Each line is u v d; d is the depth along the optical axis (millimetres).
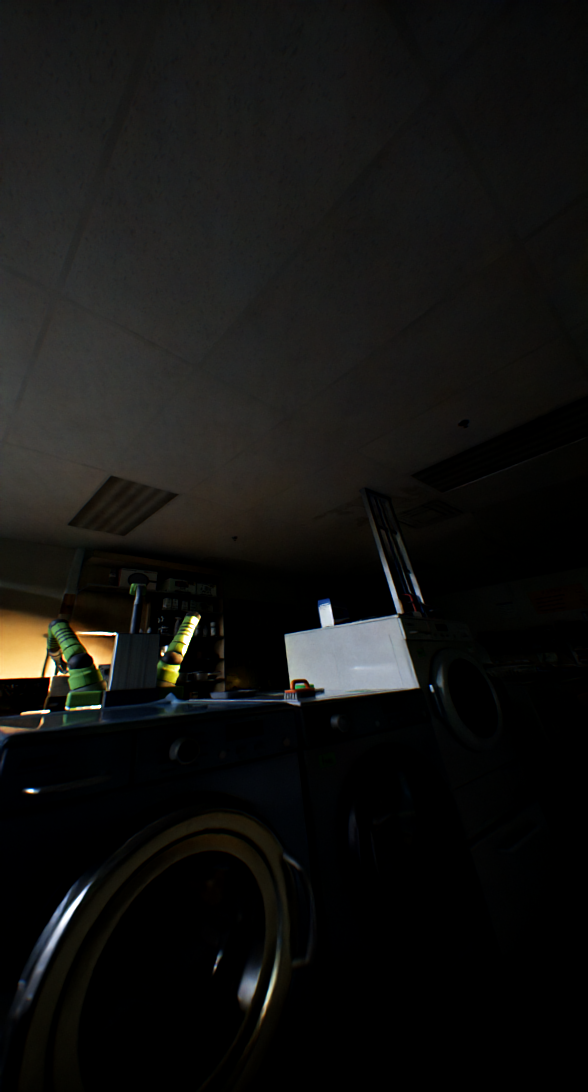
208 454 2440
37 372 1737
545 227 1276
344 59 903
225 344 1651
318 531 3852
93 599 3684
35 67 888
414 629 1661
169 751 770
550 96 982
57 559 3759
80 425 2102
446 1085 796
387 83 944
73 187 1105
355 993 759
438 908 945
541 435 2460
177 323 1540
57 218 1175
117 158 1049
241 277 1379
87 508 3087
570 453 2684
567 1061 829
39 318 1486
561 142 1071
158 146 1031
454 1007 881
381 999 785
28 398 1887
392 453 2554
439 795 1155
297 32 861
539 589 6342
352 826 914
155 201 1147
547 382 1988
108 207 1155
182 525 3513
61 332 1549
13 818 589
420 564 5322
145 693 1703
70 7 813
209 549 4195
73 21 830
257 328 1584
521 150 1082
